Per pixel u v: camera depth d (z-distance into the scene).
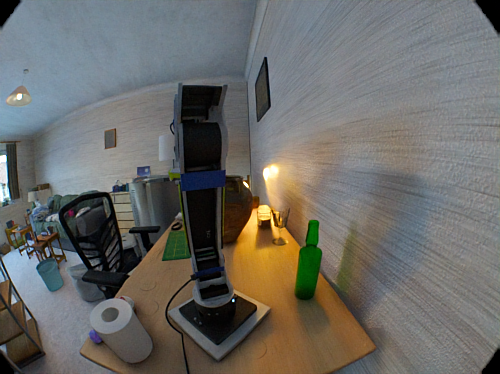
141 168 2.296
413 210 0.196
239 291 0.448
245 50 1.507
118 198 1.916
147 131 2.227
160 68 1.624
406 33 0.111
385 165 0.261
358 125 0.324
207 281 0.357
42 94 0.842
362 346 0.203
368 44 0.210
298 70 0.583
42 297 0.584
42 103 1.004
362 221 0.339
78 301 0.825
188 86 0.169
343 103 0.362
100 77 1.310
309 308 0.358
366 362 0.207
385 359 0.158
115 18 0.568
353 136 0.350
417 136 0.174
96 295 0.946
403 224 0.218
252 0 0.743
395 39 0.141
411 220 0.199
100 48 0.825
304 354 0.227
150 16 0.720
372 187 0.304
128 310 0.222
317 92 0.480
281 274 0.518
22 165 1.445
